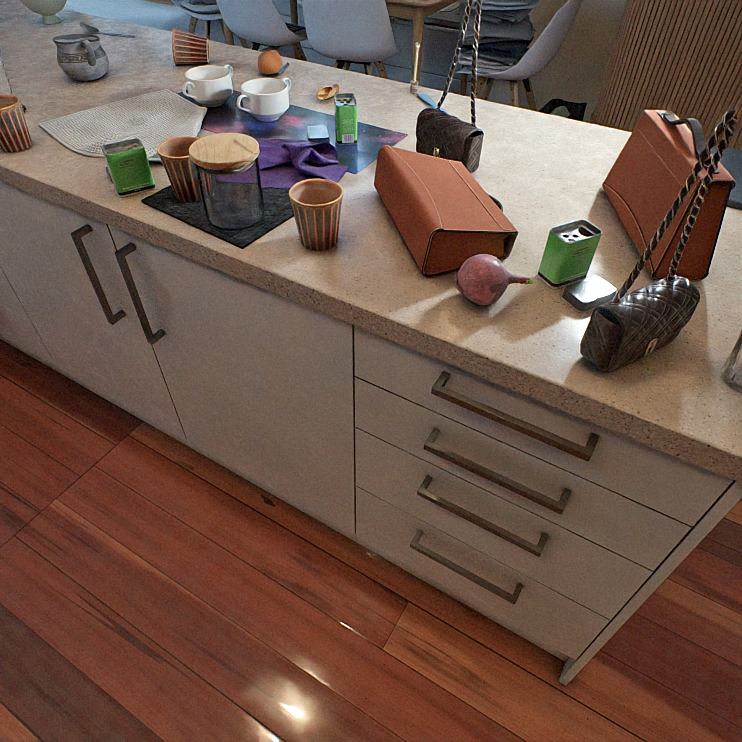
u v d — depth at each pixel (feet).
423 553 3.752
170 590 4.662
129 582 4.707
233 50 5.281
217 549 4.919
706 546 4.974
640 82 8.401
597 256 2.947
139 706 4.068
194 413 4.649
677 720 4.032
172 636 4.408
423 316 2.596
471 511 3.362
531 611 3.740
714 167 1.907
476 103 4.411
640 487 2.509
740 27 7.426
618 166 3.243
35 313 5.143
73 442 5.718
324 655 4.319
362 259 2.912
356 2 8.604
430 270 2.776
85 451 5.641
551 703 4.101
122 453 5.627
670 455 2.307
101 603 4.583
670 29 7.823
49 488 5.337
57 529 5.041
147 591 4.655
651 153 2.910
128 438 5.759
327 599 4.620
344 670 4.246
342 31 9.043
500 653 4.339
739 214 3.258
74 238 3.569
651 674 4.243
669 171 2.722
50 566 4.799
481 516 3.339
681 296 2.236
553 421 2.537
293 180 3.466
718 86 7.939
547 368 2.365
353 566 4.820
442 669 4.256
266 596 4.633
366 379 3.088
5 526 5.057
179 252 3.158
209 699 4.103
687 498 2.404
